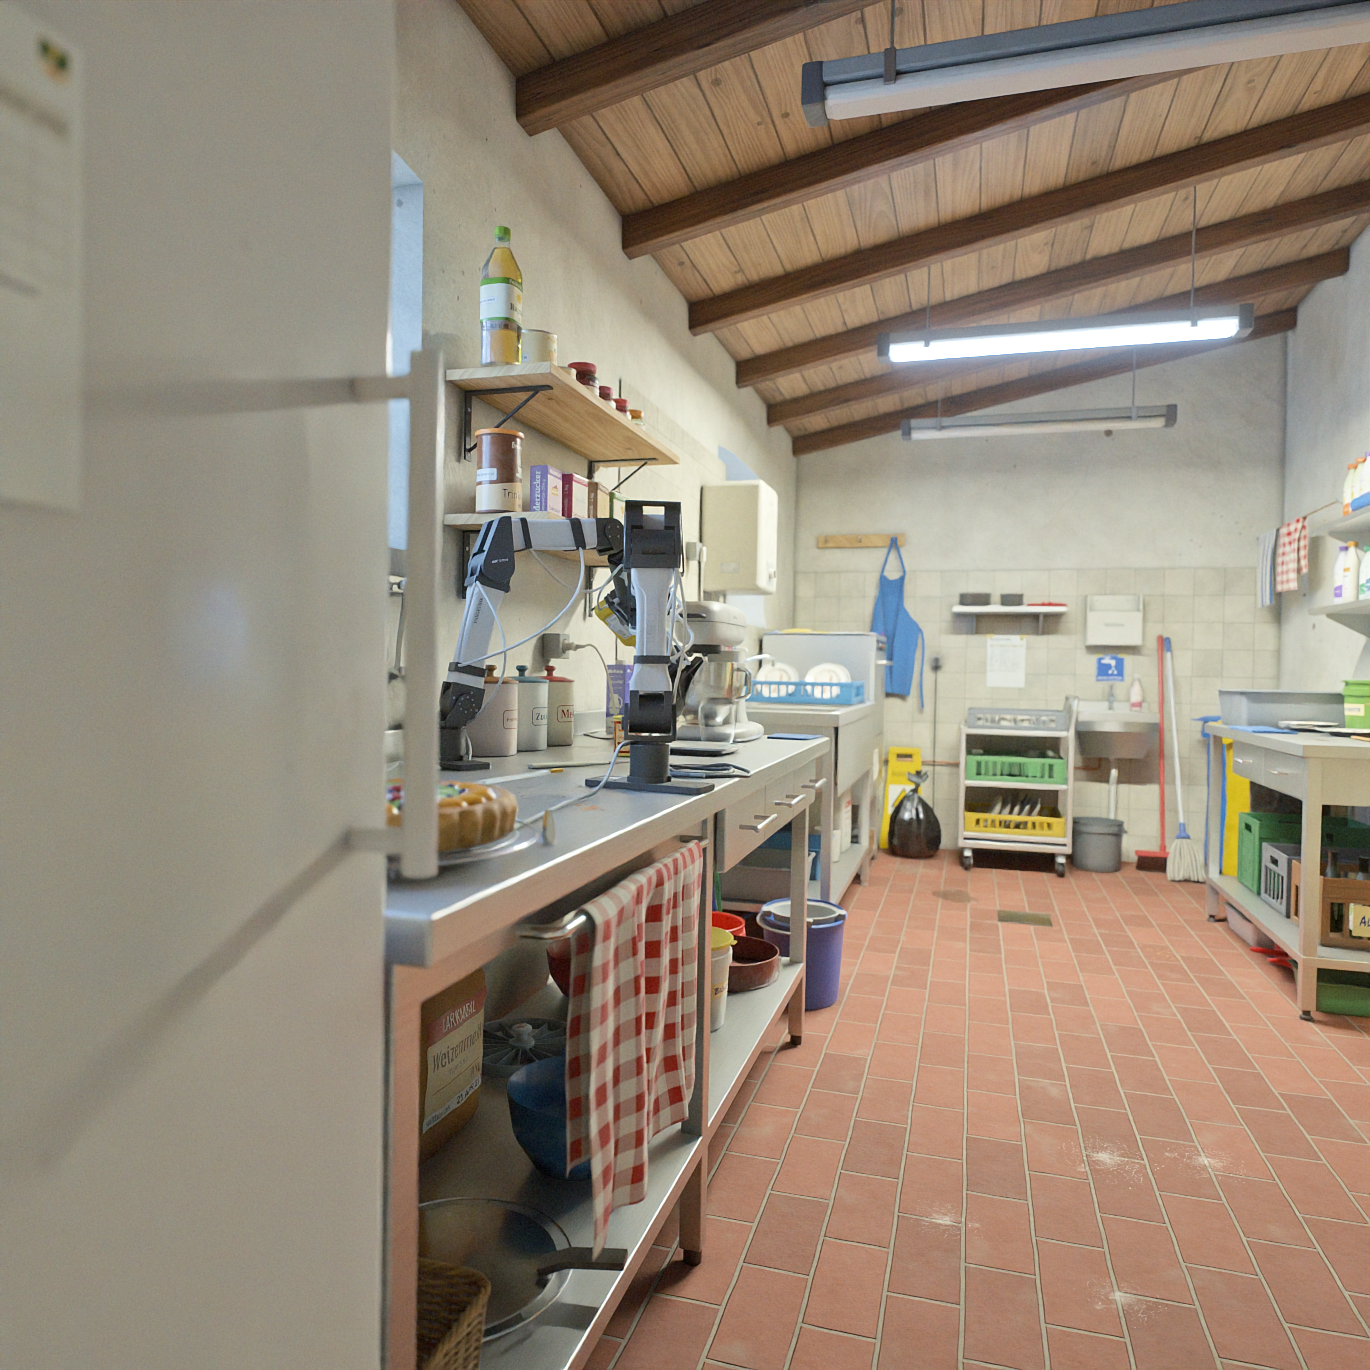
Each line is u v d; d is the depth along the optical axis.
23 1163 0.427
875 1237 1.791
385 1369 0.771
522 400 2.157
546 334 2.112
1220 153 3.192
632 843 1.149
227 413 0.533
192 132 0.505
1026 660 5.608
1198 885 4.865
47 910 0.436
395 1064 0.769
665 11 2.182
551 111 2.301
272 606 0.571
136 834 0.481
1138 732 5.116
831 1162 2.061
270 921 0.575
